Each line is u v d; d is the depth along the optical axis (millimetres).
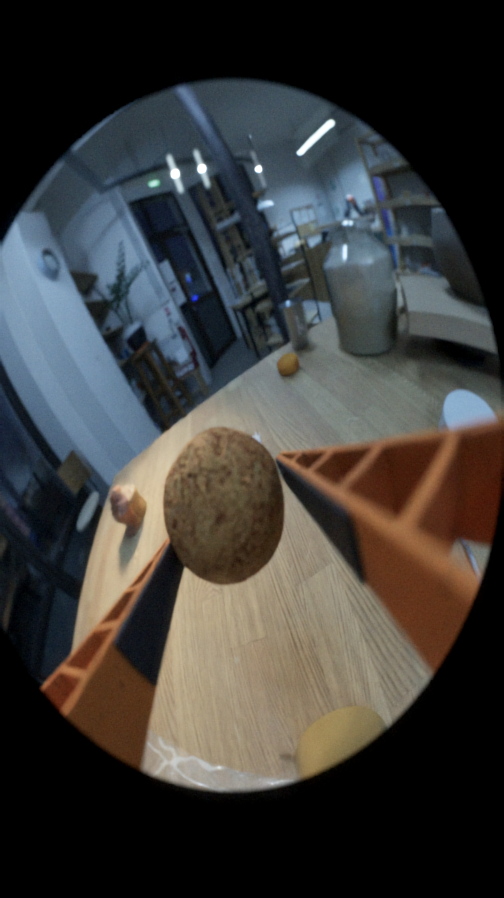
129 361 2567
